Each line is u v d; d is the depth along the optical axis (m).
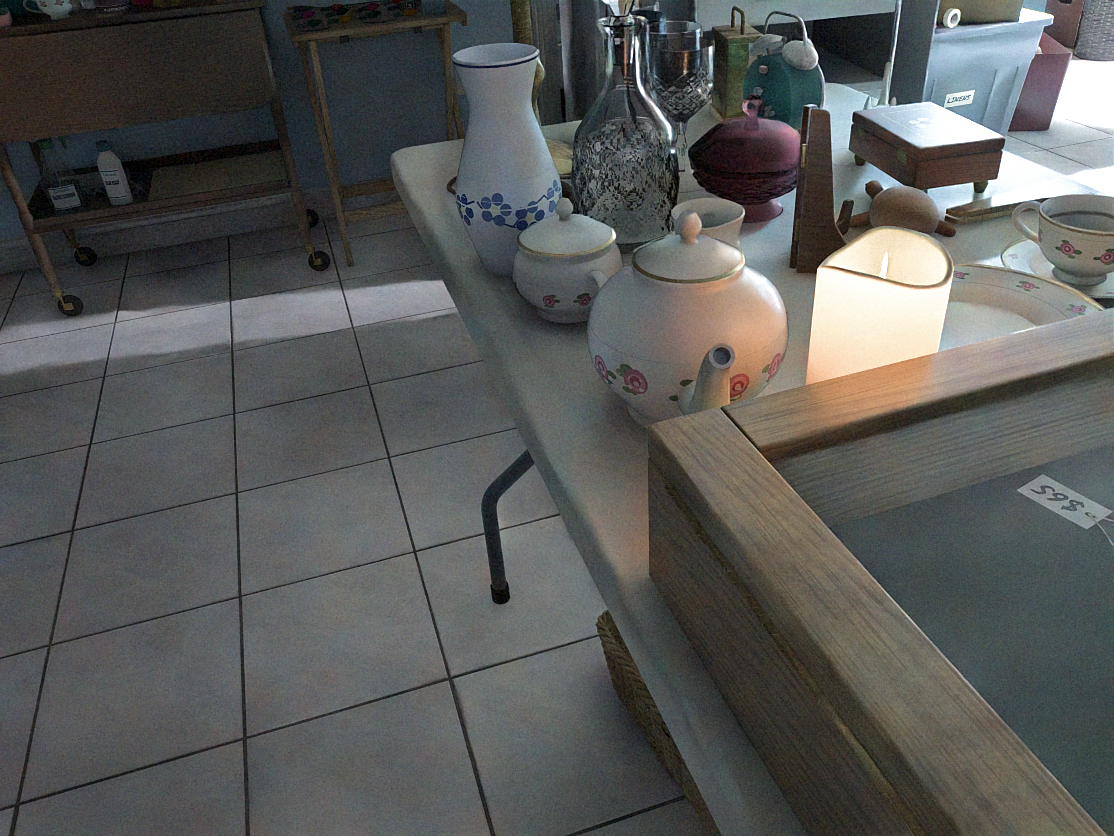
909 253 0.552
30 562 1.701
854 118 1.057
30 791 1.291
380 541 1.692
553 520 1.712
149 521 1.781
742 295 0.597
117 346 2.400
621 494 0.598
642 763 1.269
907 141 0.959
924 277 0.550
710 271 0.590
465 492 1.797
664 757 1.245
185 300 2.609
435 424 2.003
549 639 1.468
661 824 1.192
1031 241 0.845
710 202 0.793
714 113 1.275
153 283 2.721
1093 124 3.408
